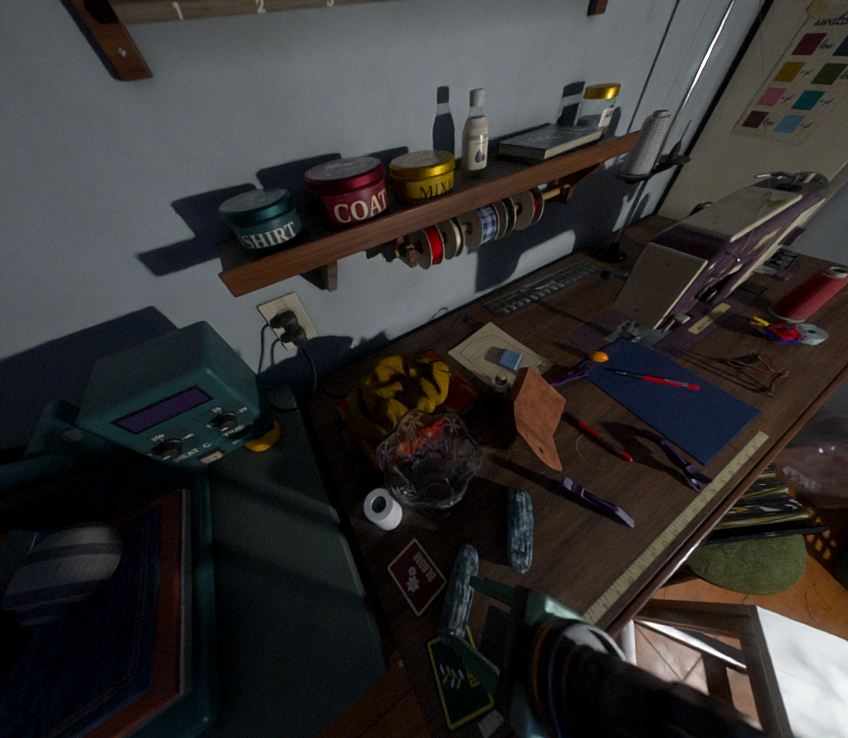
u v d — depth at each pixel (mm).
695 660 782
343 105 367
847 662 382
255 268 310
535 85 486
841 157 650
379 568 386
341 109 369
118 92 272
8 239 293
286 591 348
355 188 325
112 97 272
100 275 347
